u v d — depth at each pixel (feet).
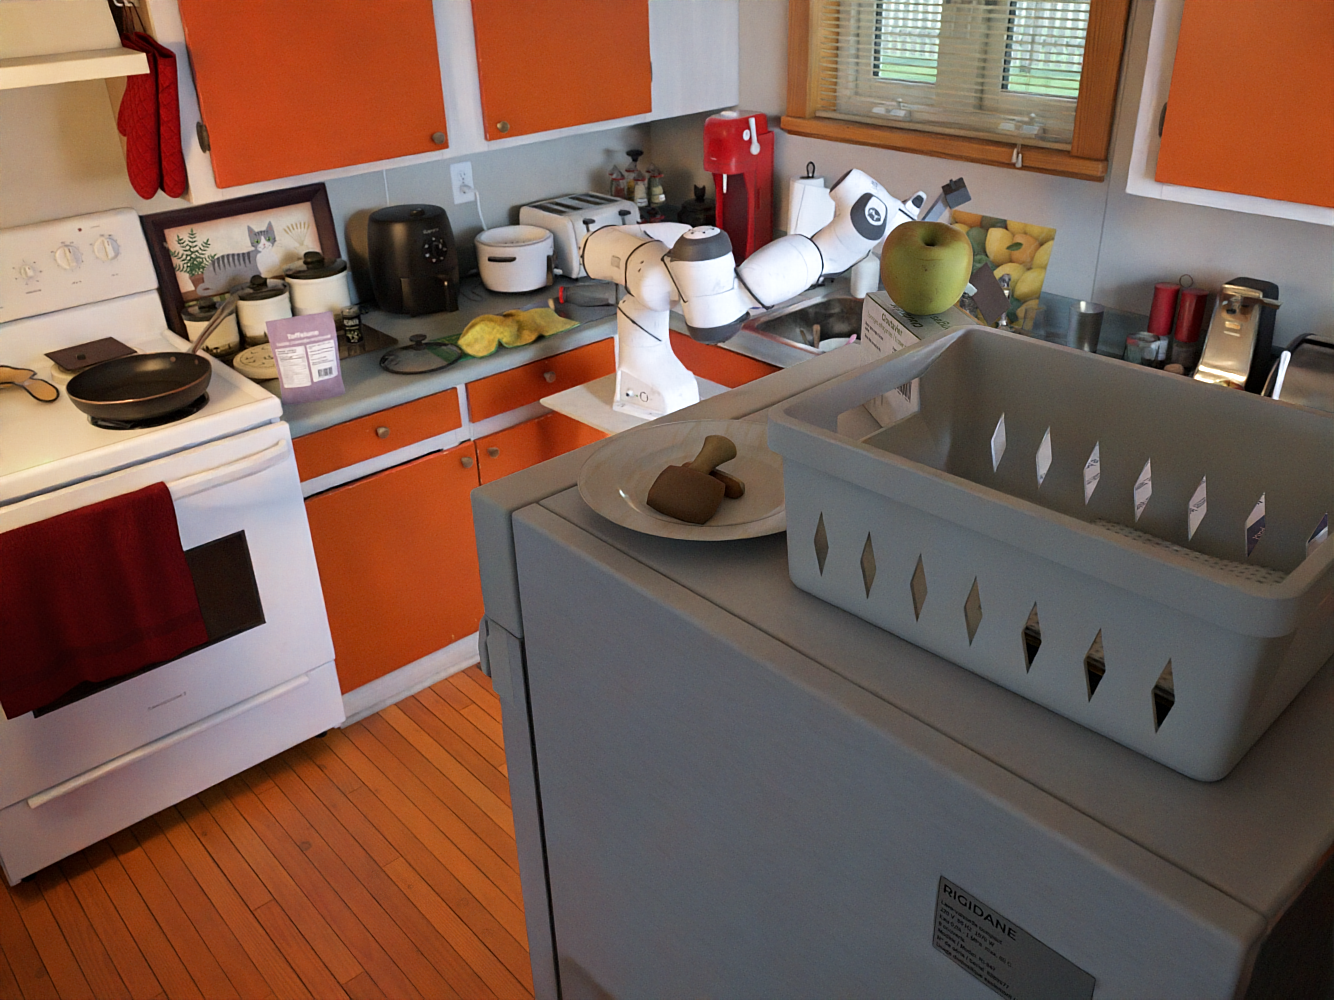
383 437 8.523
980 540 1.927
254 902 7.665
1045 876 1.761
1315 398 6.902
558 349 9.300
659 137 11.955
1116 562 1.717
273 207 9.534
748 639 2.195
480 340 9.151
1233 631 1.645
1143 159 7.140
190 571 7.445
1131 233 8.423
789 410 2.207
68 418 7.602
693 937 2.704
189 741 8.084
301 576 8.232
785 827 2.257
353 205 10.071
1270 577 2.112
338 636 8.956
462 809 8.394
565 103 9.550
